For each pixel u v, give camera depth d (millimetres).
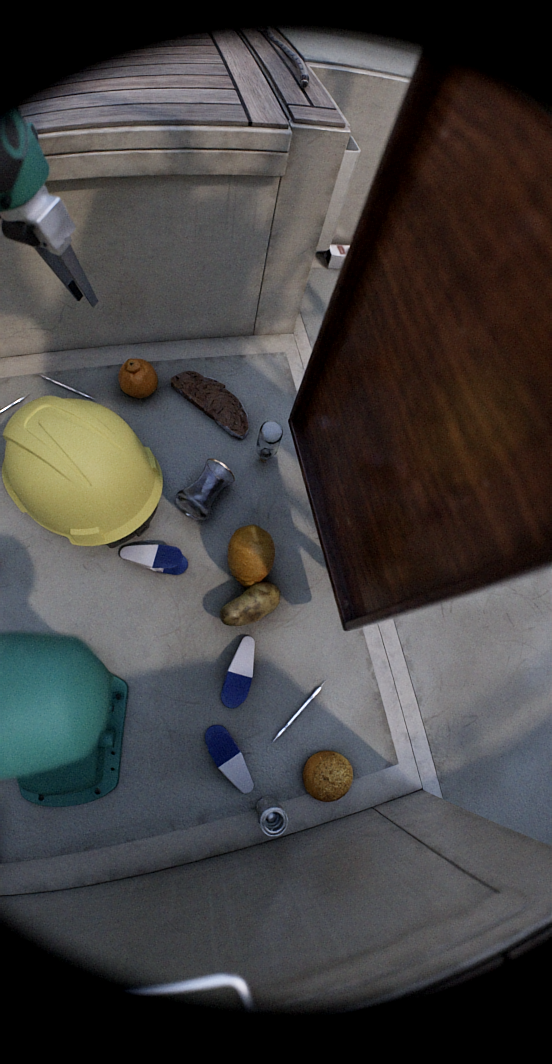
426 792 637
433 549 402
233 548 646
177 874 534
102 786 570
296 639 700
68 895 501
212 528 737
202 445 787
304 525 770
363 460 516
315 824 612
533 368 259
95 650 639
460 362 324
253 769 623
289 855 532
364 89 669
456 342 324
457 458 348
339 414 562
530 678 750
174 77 512
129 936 386
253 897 440
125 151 486
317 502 671
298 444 701
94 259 641
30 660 289
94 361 807
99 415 605
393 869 435
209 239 661
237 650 658
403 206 351
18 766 273
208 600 695
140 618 667
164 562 664
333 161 577
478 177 264
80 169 490
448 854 435
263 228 664
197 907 437
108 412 625
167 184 558
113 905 464
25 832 536
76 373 790
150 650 654
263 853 555
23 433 563
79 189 530
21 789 548
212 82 520
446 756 678
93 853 546
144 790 586
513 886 339
